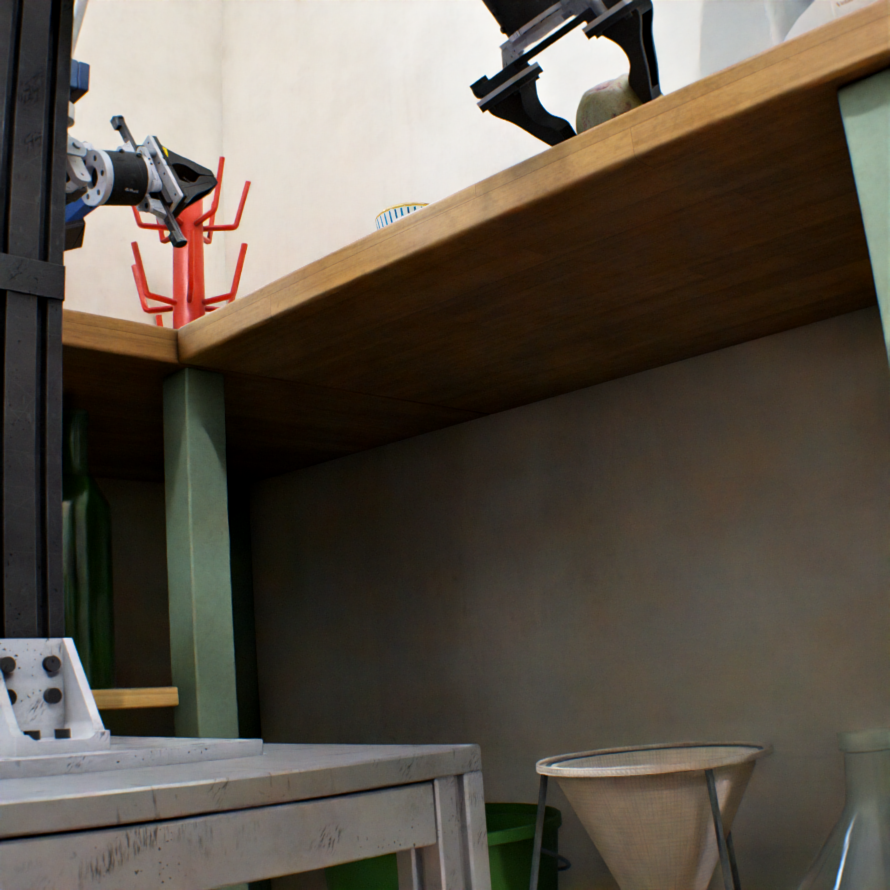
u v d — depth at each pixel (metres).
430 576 1.557
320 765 0.569
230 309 1.089
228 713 1.114
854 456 1.130
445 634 1.525
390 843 0.588
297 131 1.897
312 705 1.714
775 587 1.180
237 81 2.057
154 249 1.909
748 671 1.192
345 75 1.817
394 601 1.604
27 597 0.668
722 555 1.231
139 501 1.788
